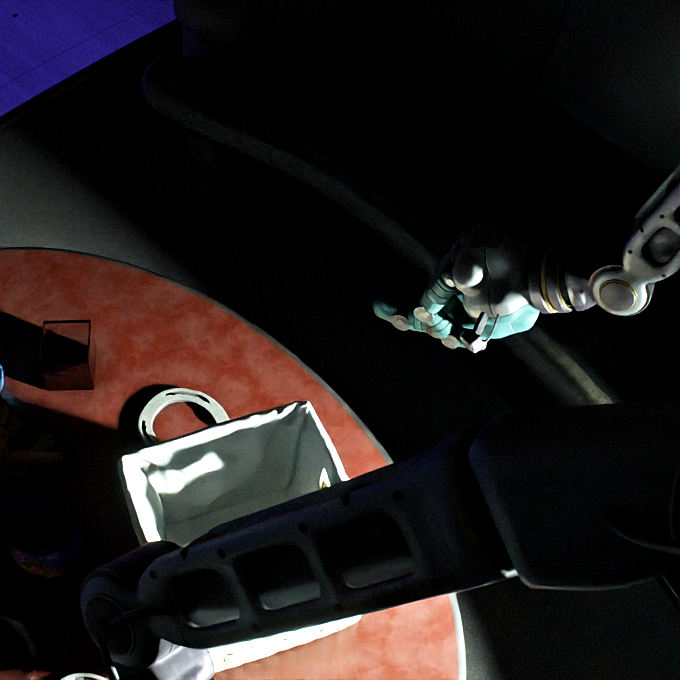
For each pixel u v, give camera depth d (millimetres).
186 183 2384
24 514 1167
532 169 1921
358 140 1900
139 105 2555
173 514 1211
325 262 2274
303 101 1957
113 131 2478
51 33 2726
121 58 2677
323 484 1151
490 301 1116
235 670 1136
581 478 401
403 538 471
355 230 2296
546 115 2039
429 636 1196
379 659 1168
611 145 1943
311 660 1157
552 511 411
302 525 489
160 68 2004
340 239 2272
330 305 2194
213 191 2377
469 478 438
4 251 1504
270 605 535
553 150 1968
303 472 1151
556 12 1861
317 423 1132
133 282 1496
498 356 2112
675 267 988
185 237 2270
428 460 455
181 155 2447
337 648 1171
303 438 1138
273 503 1260
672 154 1821
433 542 451
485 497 426
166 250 2238
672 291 1758
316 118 1927
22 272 1481
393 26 2185
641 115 1836
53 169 2365
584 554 408
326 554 488
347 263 2265
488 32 2013
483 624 1757
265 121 1931
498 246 1108
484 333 1181
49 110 2507
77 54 2669
